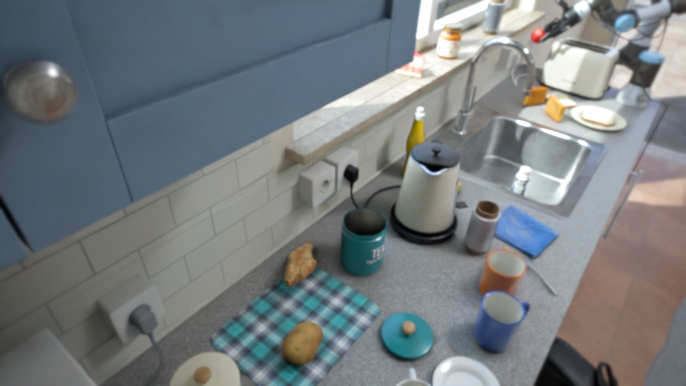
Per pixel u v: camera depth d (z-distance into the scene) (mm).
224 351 838
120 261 720
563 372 1520
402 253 1074
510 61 1866
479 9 1792
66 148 273
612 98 1887
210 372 663
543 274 1035
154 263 781
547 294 986
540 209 1232
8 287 590
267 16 369
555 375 1526
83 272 673
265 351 841
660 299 2166
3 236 264
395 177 1338
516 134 1694
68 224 294
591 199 1286
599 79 1800
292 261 964
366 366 826
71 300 676
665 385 1795
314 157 961
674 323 2050
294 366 818
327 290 968
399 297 963
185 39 317
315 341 816
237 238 941
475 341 880
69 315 684
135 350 831
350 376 809
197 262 870
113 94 291
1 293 586
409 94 1211
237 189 878
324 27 433
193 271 871
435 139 1120
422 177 1018
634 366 1862
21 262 591
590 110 1727
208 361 700
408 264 1044
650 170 3132
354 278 1002
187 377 676
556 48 1860
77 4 253
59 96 228
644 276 2289
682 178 3064
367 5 475
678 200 2849
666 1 1641
